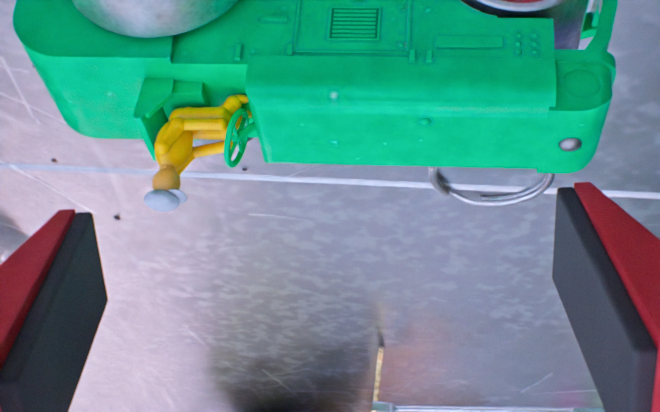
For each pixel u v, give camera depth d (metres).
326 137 0.167
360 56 0.162
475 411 0.335
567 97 0.157
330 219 0.289
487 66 0.158
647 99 0.226
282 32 0.165
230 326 0.369
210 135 0.171
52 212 0.297
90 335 0.110
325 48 0.163
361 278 0.324
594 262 0.098
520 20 0.163
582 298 0.103
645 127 0.236
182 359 0.406
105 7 0.158
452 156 0.170
